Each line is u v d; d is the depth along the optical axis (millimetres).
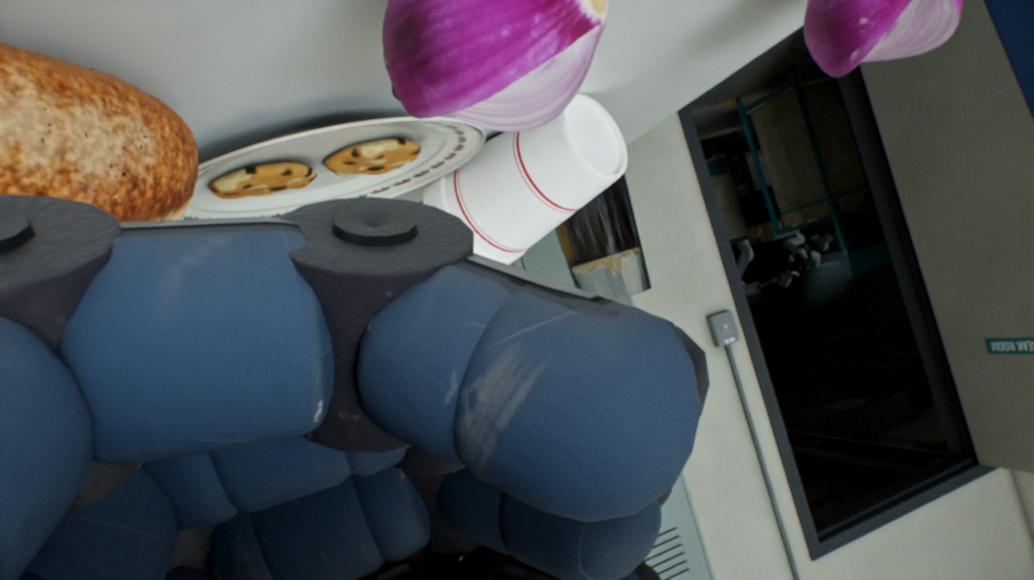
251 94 308
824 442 5963
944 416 3012
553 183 458
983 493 2864
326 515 55
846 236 9694
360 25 273
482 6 206
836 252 14643
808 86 4150
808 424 7436
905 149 2773
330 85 324
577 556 51
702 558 1947
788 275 6855
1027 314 2482
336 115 368
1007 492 2904
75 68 214
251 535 54
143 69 257
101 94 218
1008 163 2397
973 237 2599
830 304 15036
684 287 2534
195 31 241
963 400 2841
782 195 4463
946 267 2744
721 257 2588
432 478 57
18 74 192
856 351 11038
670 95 550
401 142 417
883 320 9535
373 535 56
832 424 7345
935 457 4982
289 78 303
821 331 15017
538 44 210
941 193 2675
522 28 208
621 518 51
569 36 214
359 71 318
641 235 2501
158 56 250
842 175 4165
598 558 51
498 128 267
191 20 233
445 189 506
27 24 208
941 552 2769
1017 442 2661
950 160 2601
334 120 375
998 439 2736
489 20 206
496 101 255
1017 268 2470
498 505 54
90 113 210
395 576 63
